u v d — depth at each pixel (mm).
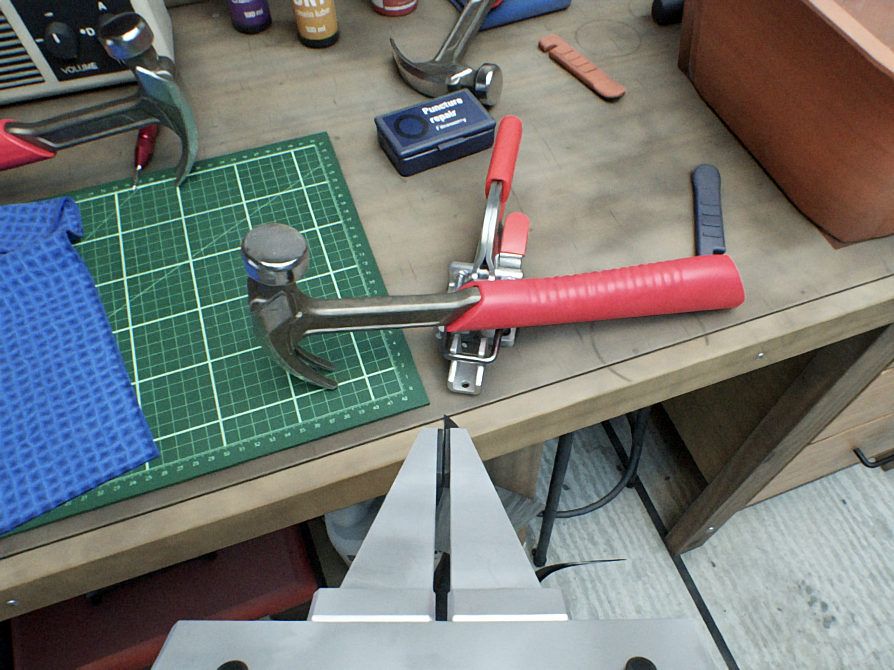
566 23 646
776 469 947
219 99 578
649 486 1368
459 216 507
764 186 530
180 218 497
